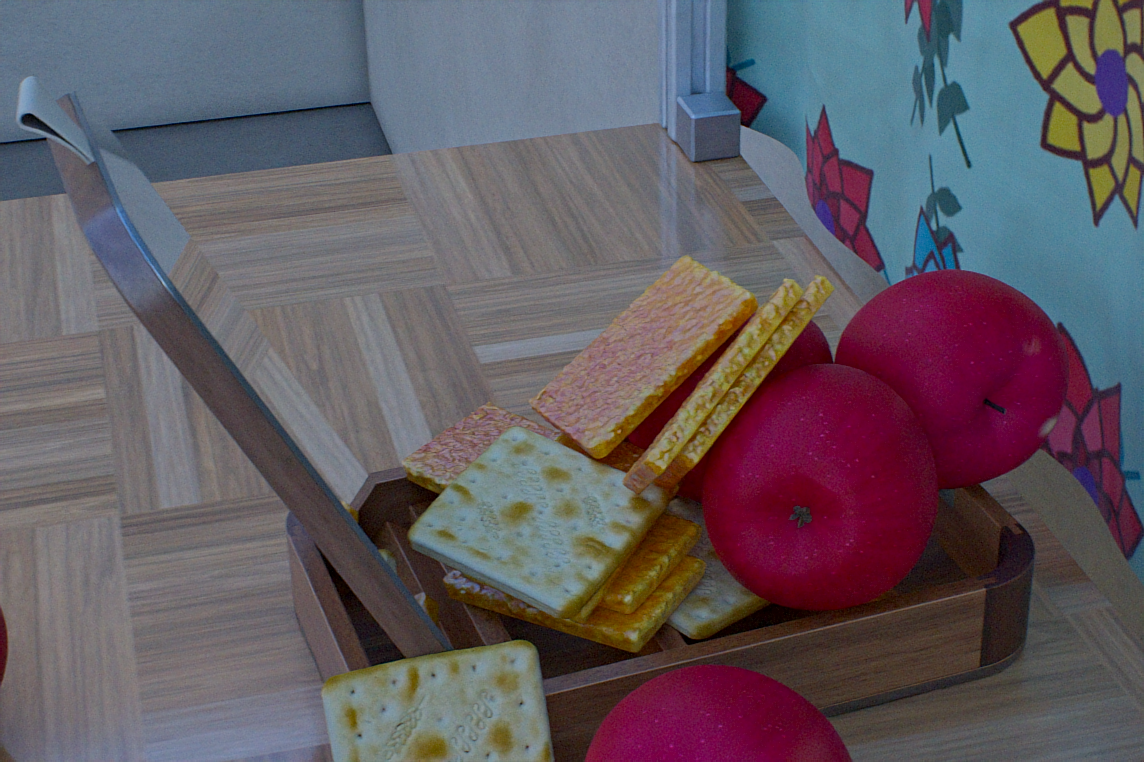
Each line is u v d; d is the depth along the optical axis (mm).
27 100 581
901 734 692
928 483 676
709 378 668
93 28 3243
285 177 1104
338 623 689
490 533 691
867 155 976
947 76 842
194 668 733
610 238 1029
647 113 1623
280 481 596
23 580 783
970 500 746
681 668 613
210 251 1028
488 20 2246
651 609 690
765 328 674
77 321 966
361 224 1050
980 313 714
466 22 2385
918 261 902
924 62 868
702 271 743
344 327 954
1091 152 771
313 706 713
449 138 2629
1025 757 680
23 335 955
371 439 866
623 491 707
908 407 688
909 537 668
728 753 575
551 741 662
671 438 662
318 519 606
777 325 674
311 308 971
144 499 831
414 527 691
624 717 594
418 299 977
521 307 967
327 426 725
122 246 556
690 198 1067
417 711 636
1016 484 1012
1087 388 805
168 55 3291
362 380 910
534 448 721
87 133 608
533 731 644
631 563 701
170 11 3259
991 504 741
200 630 753
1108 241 769
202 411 890
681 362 716
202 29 3284
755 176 1089
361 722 631
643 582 692
